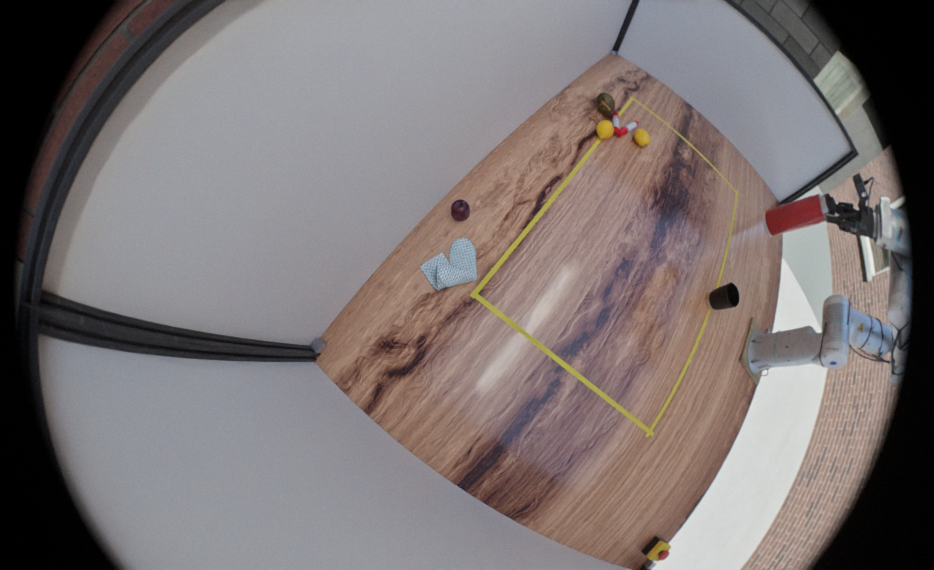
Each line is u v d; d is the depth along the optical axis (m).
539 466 0.568
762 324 0.637
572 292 0.672
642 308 0.660
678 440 0.564
